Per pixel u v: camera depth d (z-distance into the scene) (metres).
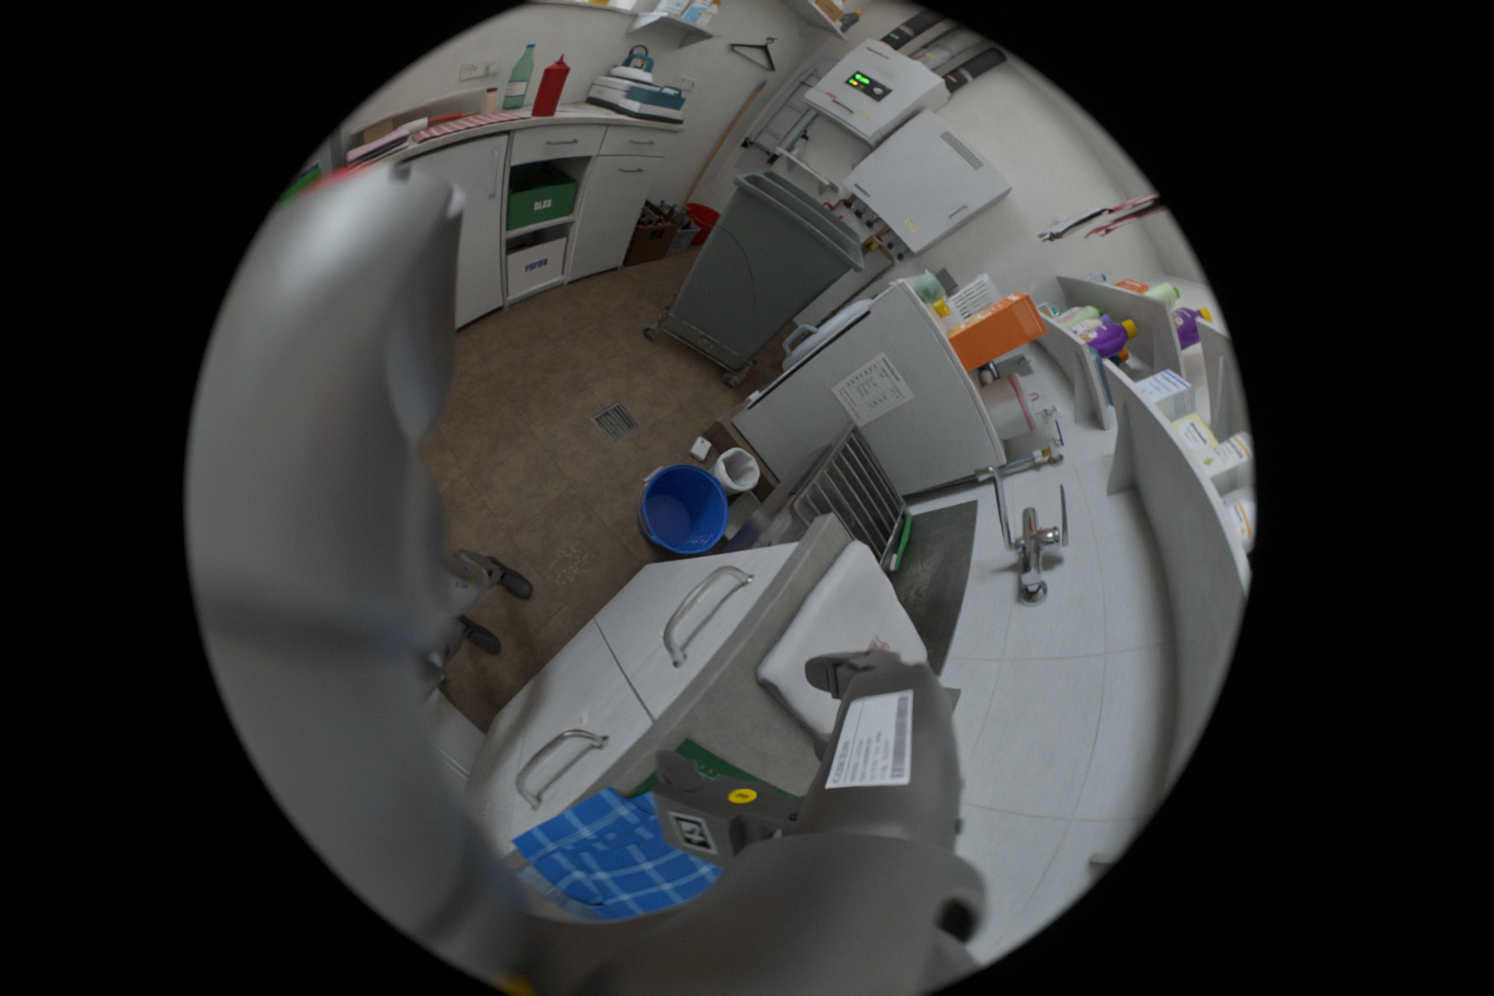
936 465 0.741
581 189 0.672
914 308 0.521
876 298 0.567
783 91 0.592
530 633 0.837
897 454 0.816
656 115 0.451
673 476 1.023
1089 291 0.337
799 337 1.885
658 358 1.311
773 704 0.227
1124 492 0.229
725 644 0.243
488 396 0.915
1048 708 0.186
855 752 0.052
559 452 1.021
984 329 0.439
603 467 1.091
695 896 0.107
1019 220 0.520
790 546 0.365
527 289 0.999
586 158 0.546
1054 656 0.234
